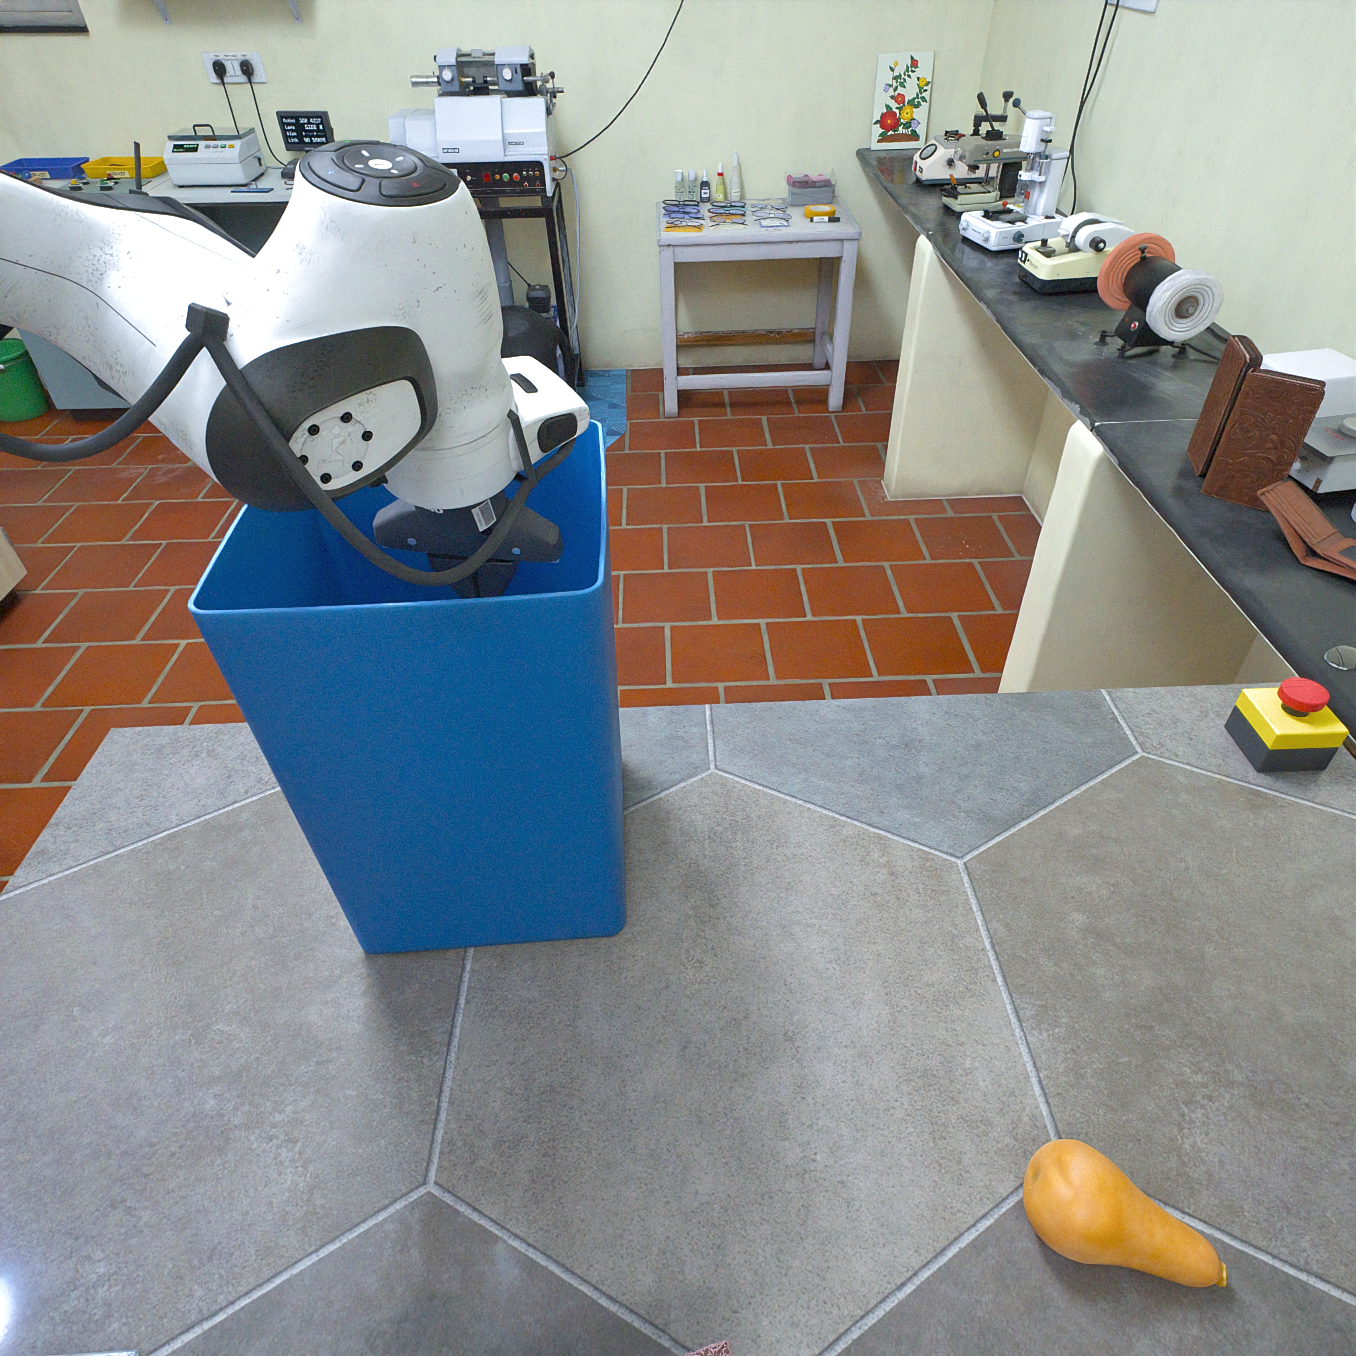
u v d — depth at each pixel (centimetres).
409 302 42.1
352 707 58.1
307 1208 62.5
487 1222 61.5
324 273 39.7
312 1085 68.9
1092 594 177.1
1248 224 184.5
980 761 93.2
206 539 292.6
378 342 41.3
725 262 368.5
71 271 41.6
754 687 230.8
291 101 329.9
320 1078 69.3
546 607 54.1
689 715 99.5
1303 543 126.2
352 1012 73.4
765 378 347.4
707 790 90.9
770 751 95.0
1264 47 179.1
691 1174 63.4
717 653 241.8
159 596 268.0
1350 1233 60.2
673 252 317.6
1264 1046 69.8
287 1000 74.4
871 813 88.2
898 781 91.3
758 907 80.1
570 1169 63.9
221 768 94.9
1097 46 244.8
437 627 54.3
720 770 93.0
